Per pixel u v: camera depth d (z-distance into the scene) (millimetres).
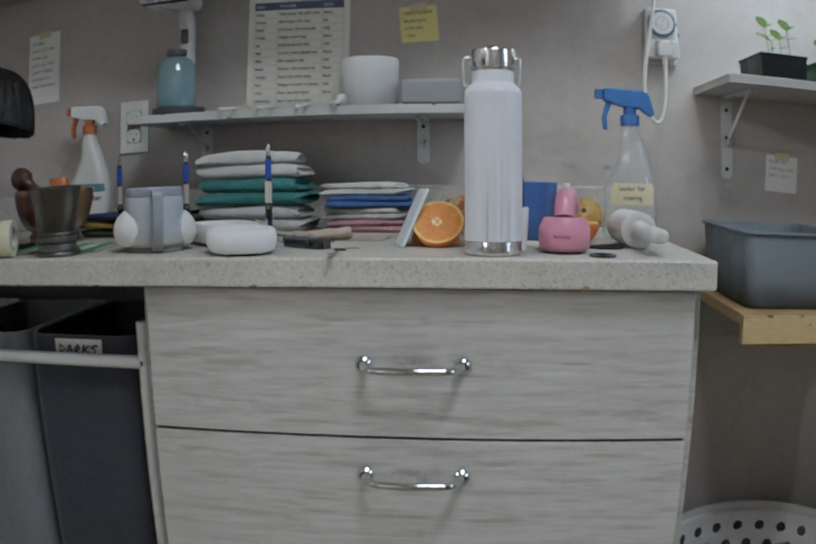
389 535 1082
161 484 1127
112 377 1165
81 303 1521
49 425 1193
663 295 997
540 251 1073
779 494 1647
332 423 1065
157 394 1086
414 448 1059
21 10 1656
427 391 1046
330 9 1592
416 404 1050
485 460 1052
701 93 1500
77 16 1645
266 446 1080
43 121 1689
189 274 1028
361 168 1636
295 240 1144
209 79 1639
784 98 1448
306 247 1125
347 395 1058
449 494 1064
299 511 1090
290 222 1435
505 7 1557
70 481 1205
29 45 1666
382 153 1627
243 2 1607
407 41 1587
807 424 1618
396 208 1427
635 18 1533
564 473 1044
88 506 1208
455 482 1029
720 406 1632
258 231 1025
